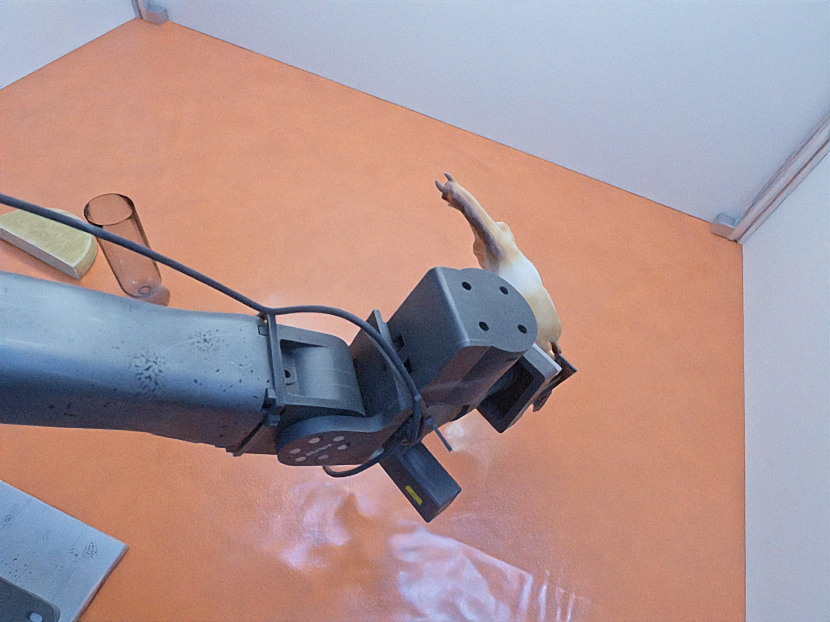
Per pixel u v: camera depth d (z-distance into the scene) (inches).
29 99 33.49
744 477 25.43
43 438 21.29
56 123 32.55
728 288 33.41
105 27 39.11
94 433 21.74
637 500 23.84
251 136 34.78
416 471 15.05
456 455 23.75
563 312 29.92
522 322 11.61
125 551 19.27
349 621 19.22
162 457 21.62
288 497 21.49
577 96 34.21
